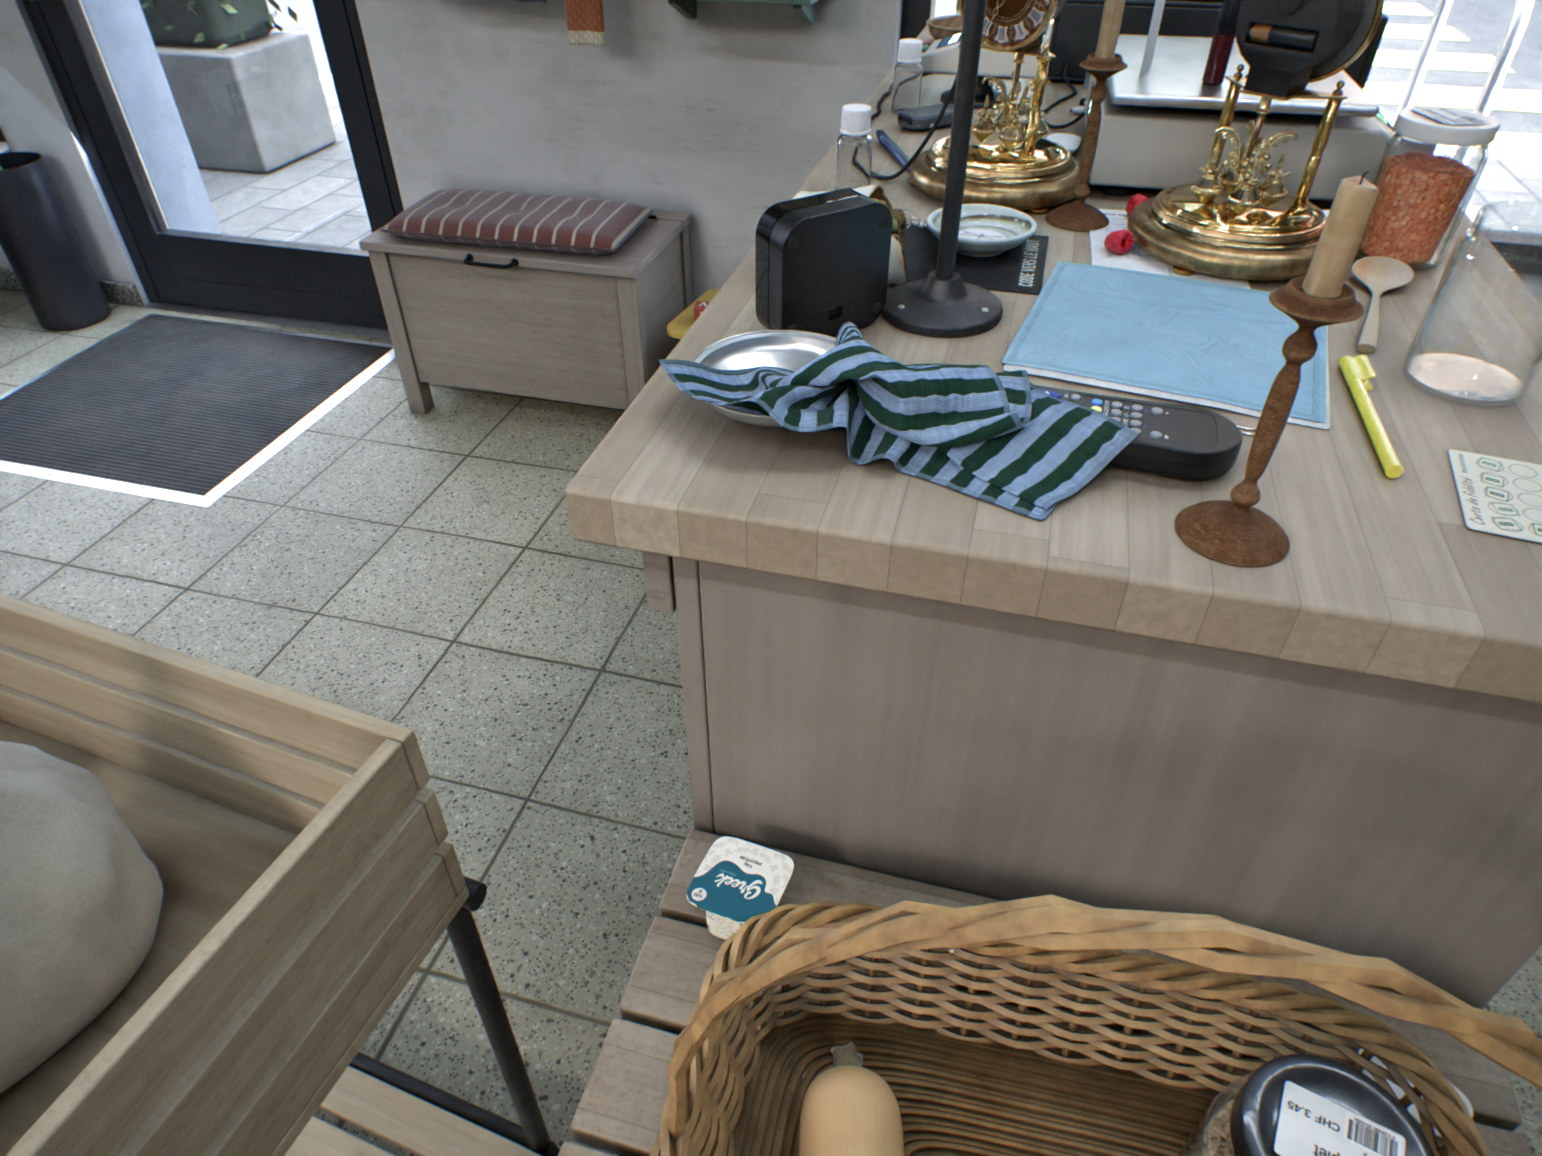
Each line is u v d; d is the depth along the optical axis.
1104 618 0.532
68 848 0.592
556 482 2.251
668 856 1.460
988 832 0.690
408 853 0.643
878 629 0.601
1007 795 0.661
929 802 0.688
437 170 2.489
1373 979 0.314
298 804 0.724
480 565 2.011
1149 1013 0.593
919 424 0.583
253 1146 0.563
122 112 2.684
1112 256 0.861
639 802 1.538
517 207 2.245
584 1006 1.280
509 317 2.259
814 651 0.628
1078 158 1.091
